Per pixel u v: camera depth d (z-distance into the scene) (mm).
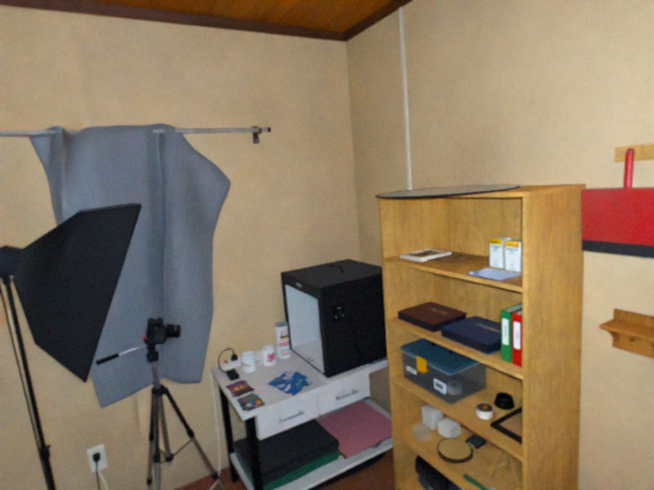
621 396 1473
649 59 1250
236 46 2262
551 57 1504
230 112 2284
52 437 2018
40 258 1530
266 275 2497
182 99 2151
